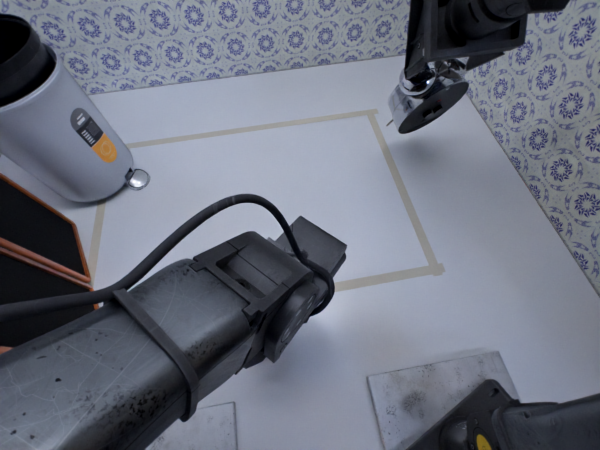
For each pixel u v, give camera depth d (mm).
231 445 378
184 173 605
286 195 574
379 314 464
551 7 213
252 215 554
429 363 429
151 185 592
